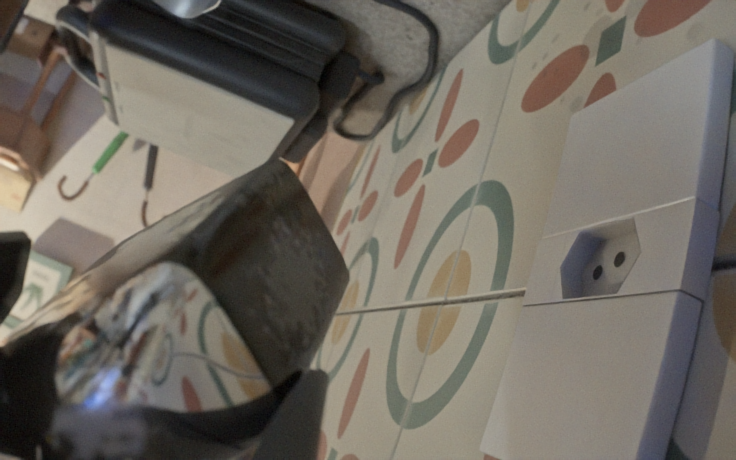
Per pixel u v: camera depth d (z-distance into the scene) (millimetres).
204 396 72
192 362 72
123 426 66
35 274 2357
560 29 282
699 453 118
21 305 2322
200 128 515
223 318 77
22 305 2323
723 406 117
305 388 83
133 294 71
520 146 279
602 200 178
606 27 235
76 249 2484
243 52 424
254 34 434
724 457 111
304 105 435
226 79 419
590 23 251
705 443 117
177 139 567
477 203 305
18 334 86
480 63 389
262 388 79
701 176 139
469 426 224
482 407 221
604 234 179
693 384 128
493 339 234
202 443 72
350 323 455
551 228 203
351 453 339
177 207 2639
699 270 135
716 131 143
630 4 221
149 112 515
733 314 124
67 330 72
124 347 68
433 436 250
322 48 450
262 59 430
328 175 1025
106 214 2542
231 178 2725
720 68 147
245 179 106
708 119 142
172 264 75
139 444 67
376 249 467
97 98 2584
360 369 386
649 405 127
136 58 407
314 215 115
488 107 342
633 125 175
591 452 139
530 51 311
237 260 85
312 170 1342
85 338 69
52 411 65
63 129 2523
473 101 373
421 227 379
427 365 286
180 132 543
